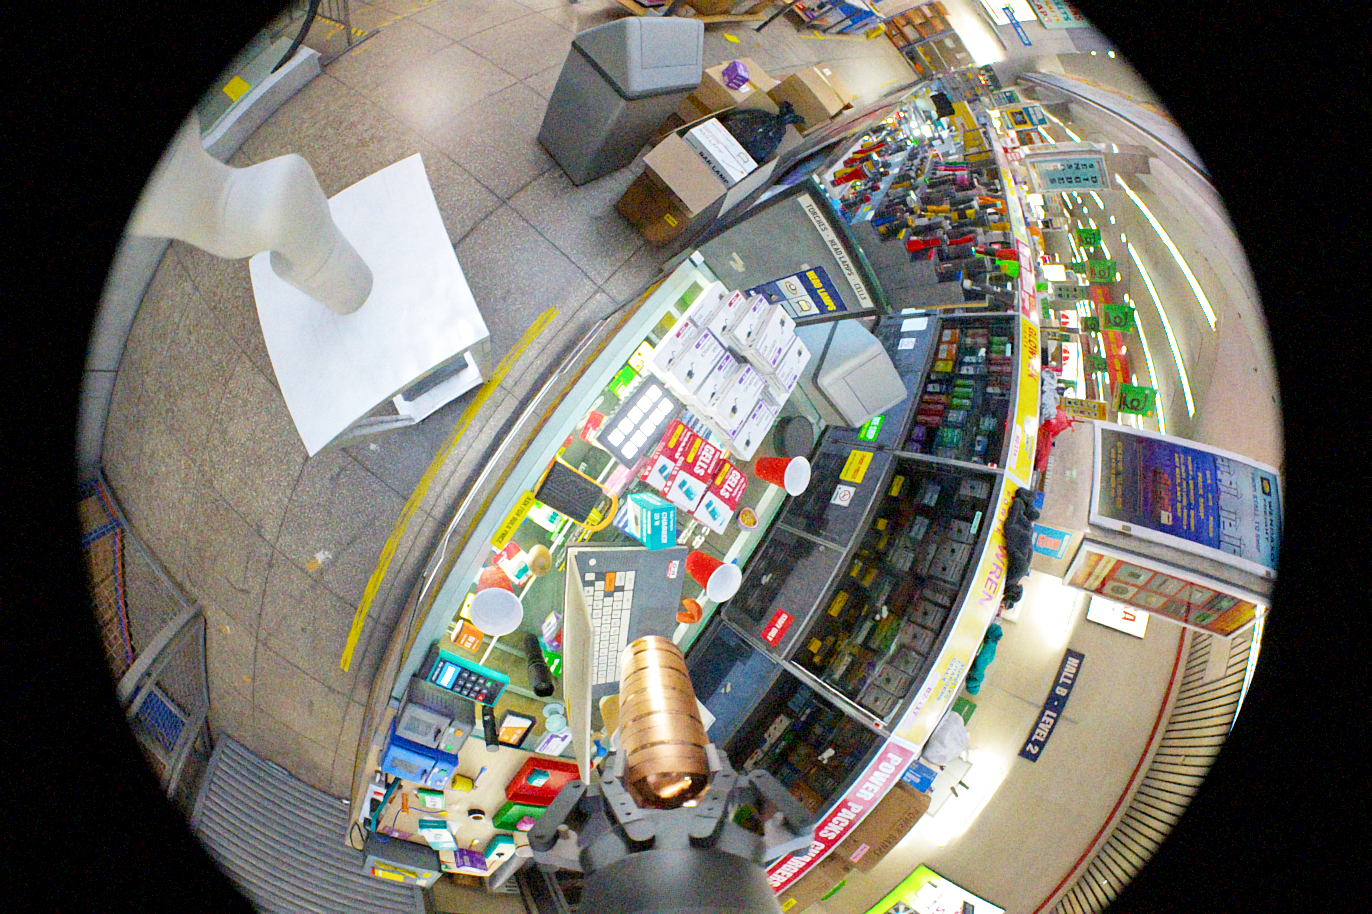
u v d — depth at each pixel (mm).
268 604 715
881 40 2505
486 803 533
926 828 2028
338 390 349
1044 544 1351
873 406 1281
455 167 890
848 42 1963
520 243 1140
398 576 1102
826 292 1013
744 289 1253
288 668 751
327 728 845
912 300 825
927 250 692
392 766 344
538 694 440
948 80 1488
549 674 463
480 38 608
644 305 574
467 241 1026
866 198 658
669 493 602
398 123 647
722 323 574
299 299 272
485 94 804
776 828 103
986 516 1161
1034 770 1520
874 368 1137
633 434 576
